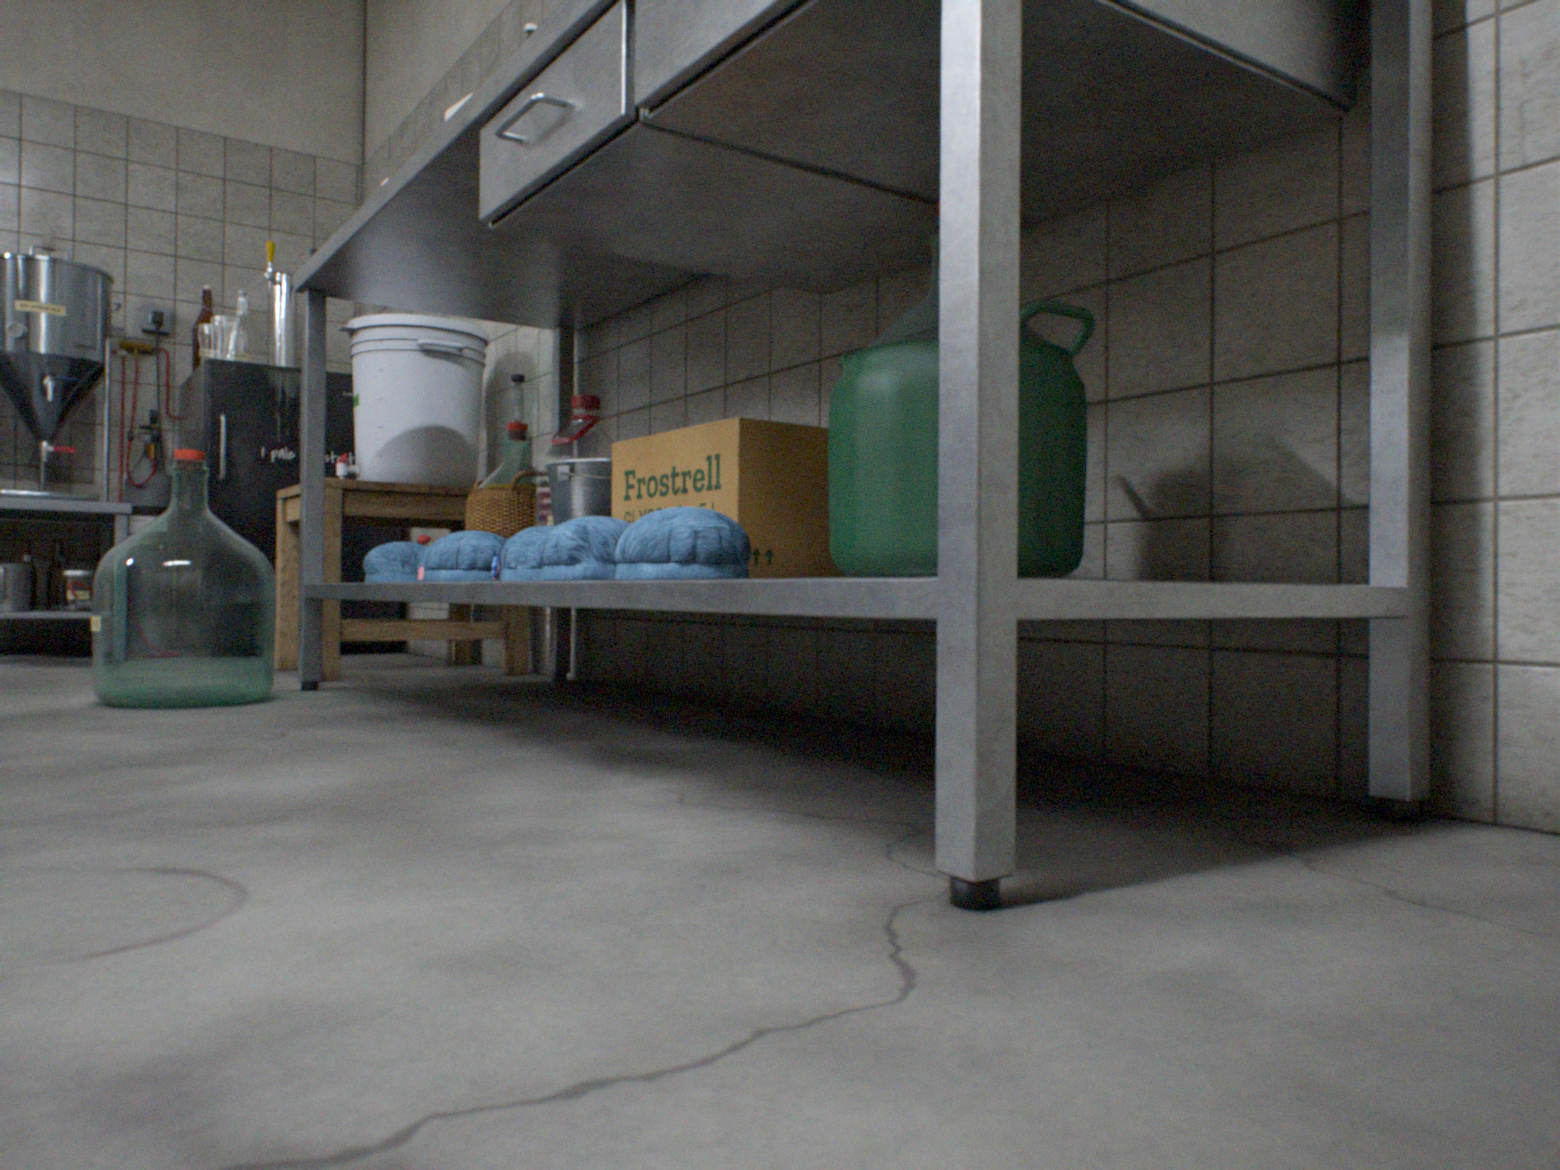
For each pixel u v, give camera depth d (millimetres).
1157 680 1364
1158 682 1363
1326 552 1194
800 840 968
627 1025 551
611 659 2553
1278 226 1244
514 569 1596
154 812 1063
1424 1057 521
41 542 3741
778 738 1650
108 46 3856
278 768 1331
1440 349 1103
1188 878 850
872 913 748
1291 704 1224
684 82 1106
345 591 2064
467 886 807
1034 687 1524
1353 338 1174
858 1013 570
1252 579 1264
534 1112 458
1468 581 1080
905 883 827
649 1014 566
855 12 944
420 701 2150
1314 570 1205
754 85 1081
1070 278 1483
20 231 3711
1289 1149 433
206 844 932
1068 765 1412
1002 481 761
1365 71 1167
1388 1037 545
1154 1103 471
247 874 835
